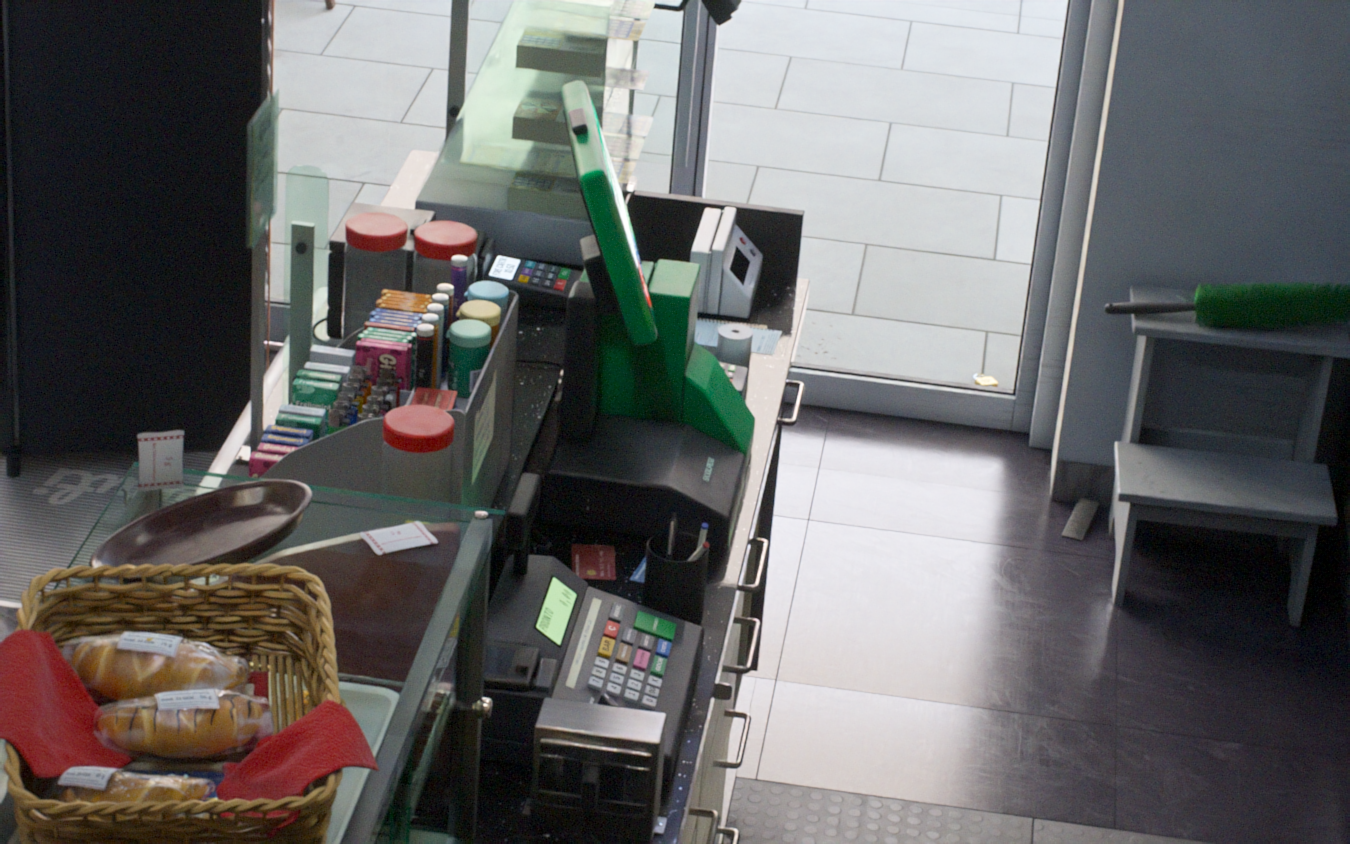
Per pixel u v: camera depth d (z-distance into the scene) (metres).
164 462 2.989
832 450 6.189
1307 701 5.457
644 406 4.026
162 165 5.596
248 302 5.756
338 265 4.015
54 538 5.646
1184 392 5.933
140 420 5.825
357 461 3.453
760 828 4.978
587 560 3.845
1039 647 5.556
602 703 3.409
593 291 3.857
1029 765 5.204
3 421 5.771
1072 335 5.990
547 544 3.858
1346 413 5.907
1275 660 5.577
